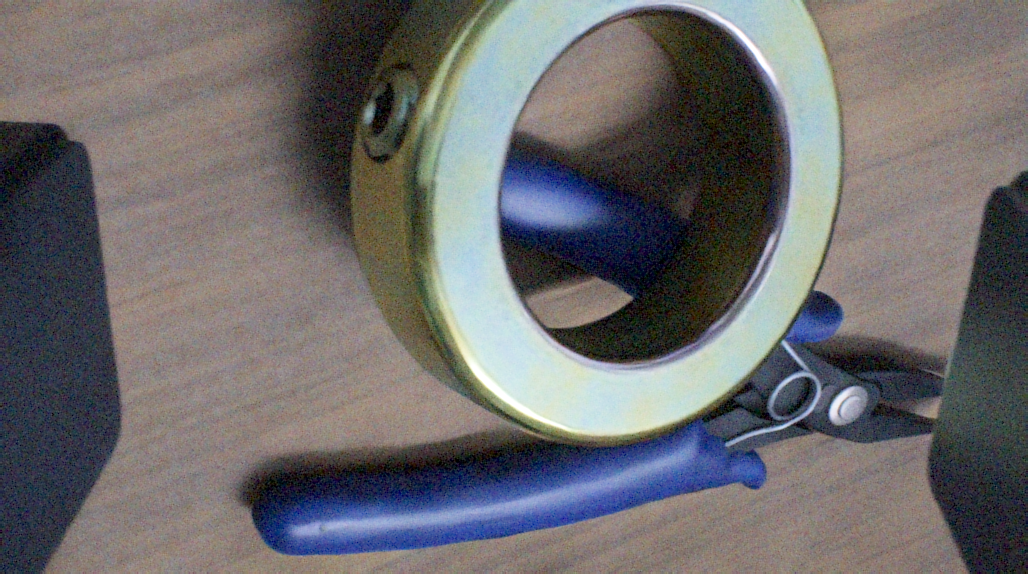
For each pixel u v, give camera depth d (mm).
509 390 135
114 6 129
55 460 96
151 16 131
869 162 187
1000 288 95
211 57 136
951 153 193
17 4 124
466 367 131
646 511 204
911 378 205
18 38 126
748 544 220
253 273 151
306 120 144
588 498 182
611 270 163
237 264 149
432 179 124
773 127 149
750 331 152
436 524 171
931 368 218
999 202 96
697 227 162
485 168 127
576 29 129
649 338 151
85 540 159
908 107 184
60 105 131
